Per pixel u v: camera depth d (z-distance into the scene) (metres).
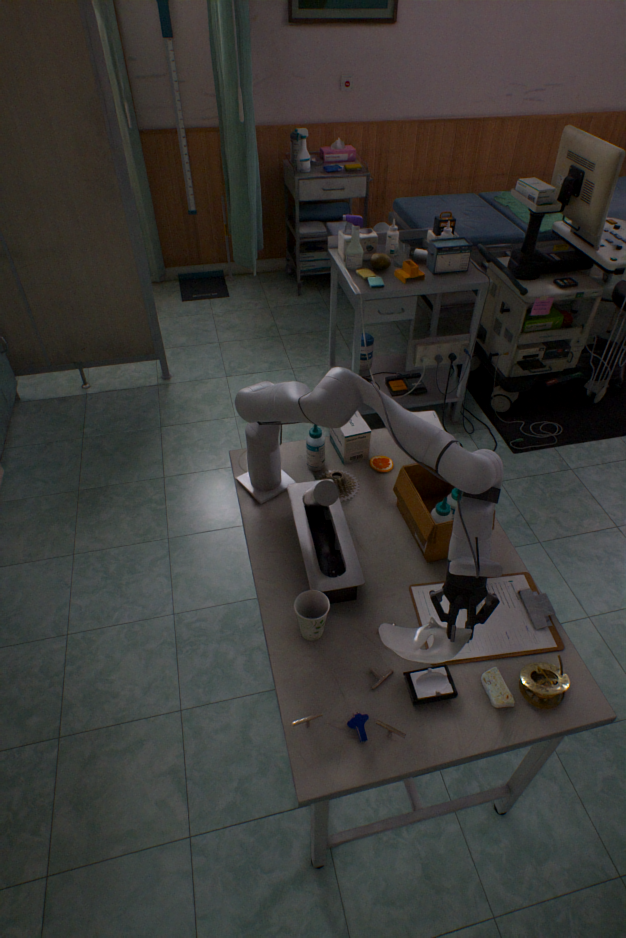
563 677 1.244
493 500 1.033
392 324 3.936
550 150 4.384
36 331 3.042
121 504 2.682
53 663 2.104
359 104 3.861
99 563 2.435
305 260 4.109
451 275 2.627
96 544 2.508
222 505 2.692
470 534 1.023
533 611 1.403
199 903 1.600
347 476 1.732
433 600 1.085
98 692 2.030
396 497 1.687
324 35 3.558
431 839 1.723
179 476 2.824
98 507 2.665
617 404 3.322
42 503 2.676
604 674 2.118
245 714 1.985
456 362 2.906
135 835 1.715
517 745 1.191
